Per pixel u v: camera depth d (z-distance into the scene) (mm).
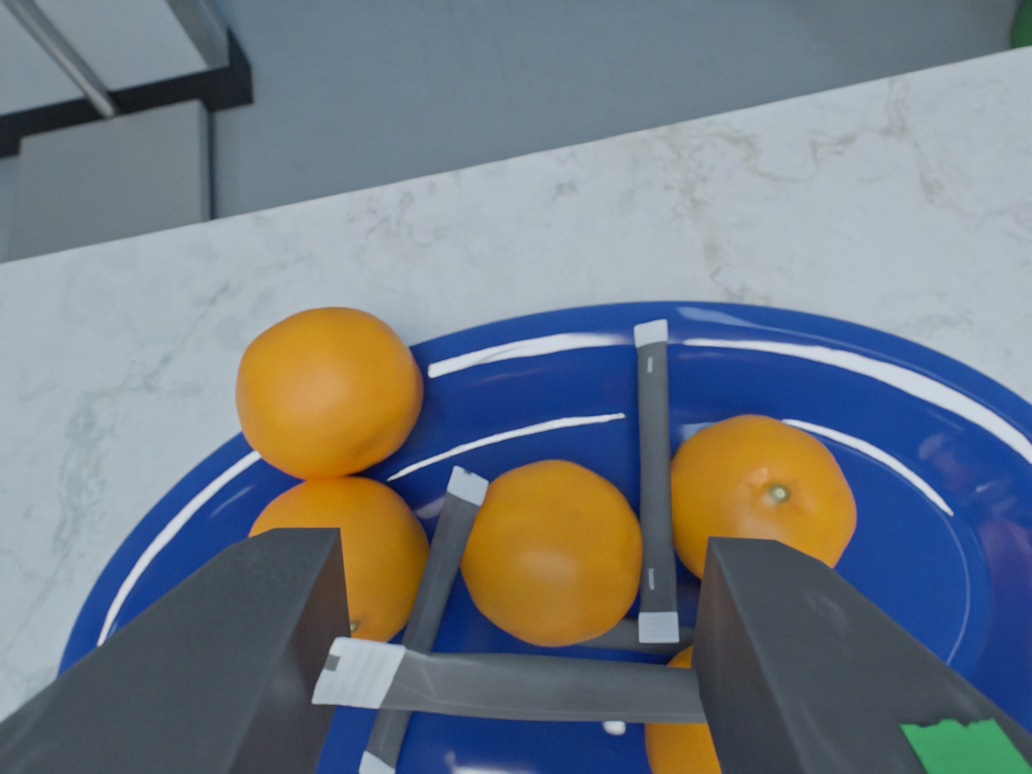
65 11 1168
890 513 242
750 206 310
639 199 317
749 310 251
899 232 297
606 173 324
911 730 70
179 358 307
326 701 89
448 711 91
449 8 1462
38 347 316
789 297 290
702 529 205
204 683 74
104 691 73
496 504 206
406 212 326
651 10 1405
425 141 1327
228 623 83
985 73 326
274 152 1352
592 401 263
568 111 1323
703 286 296
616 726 224
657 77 1334
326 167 1325
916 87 326
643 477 222
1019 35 1250
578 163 328
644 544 211
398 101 1374
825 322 246
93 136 1289
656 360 239
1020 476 225
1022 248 289
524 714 94
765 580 92
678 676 104
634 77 1340
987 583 228
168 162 1247
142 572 235
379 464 262
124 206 1216
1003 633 219
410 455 264
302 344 200
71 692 73
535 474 214
